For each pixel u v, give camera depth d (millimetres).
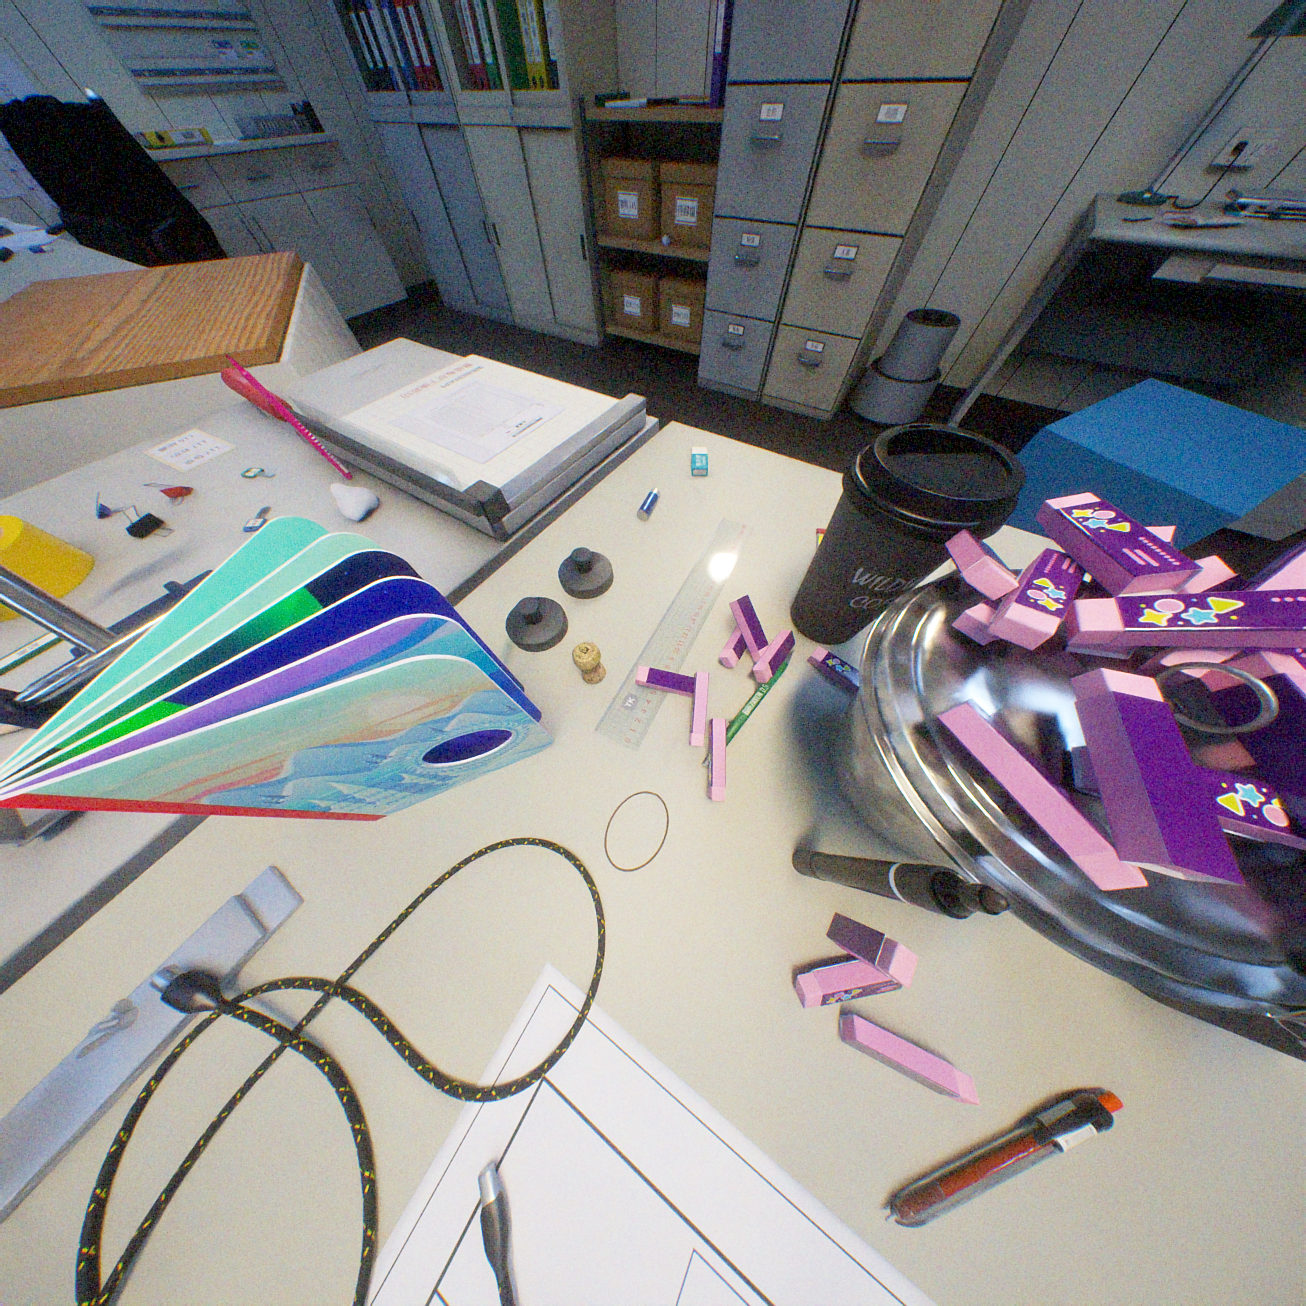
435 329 2700
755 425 1908
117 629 316
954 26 1001
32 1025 193
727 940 206
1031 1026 186
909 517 180
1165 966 98
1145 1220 155
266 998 197
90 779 109
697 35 1549
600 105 1655
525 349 2479
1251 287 1025
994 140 1365
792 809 242
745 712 269
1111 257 1349
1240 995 95
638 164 1723
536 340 2558
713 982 197
